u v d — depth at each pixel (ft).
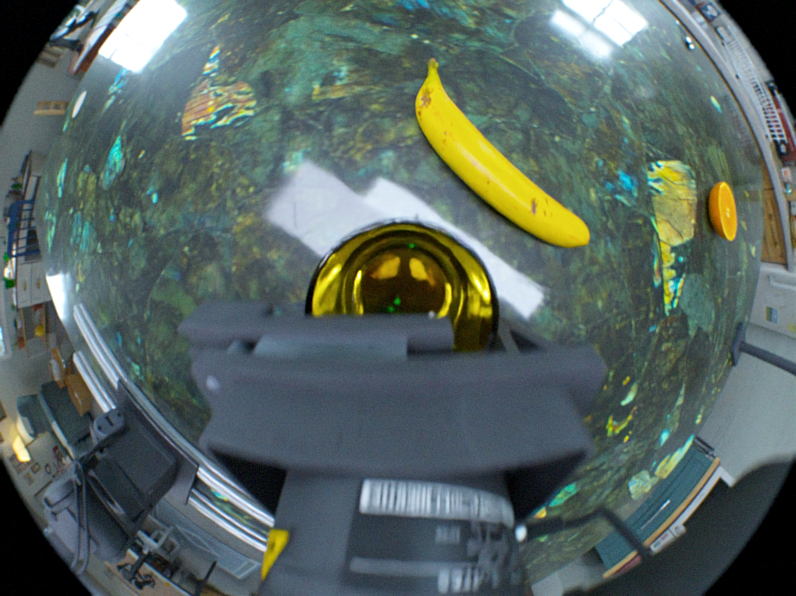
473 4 0.494
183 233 0.607
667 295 0.605
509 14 0.495
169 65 0.516
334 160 0.581
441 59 0.536
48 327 3.521
